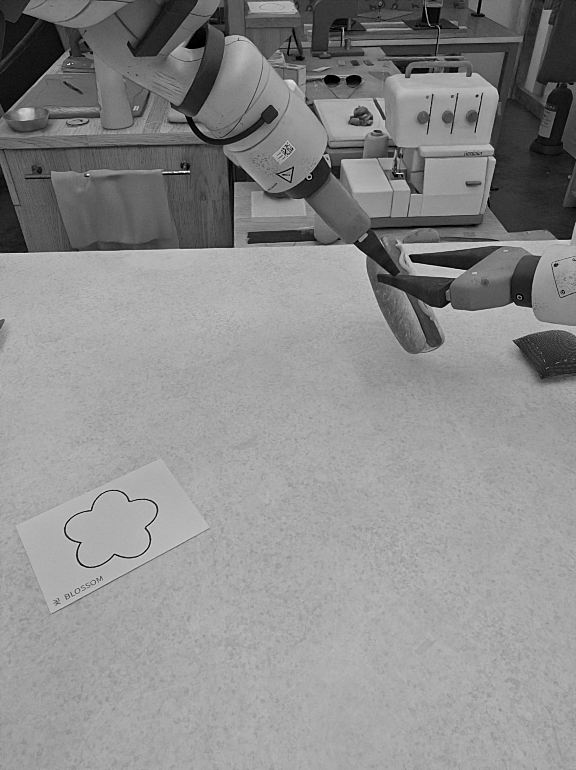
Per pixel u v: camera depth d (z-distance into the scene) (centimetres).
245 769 40.1
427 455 61.8
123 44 40.0
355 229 53.8
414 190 132.1
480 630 47.4
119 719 42.5
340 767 40.2
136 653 46.1
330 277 89.3
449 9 353.3
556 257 54.4
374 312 82.1
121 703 43.3
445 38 290.7
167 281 88.6
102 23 39.1
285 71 163.8
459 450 62.3
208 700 43.5
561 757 40.6
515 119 425.5
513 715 42.6
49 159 148.2
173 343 76.8
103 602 49.4
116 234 154.4
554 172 349.3
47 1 30.9
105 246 158.0
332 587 50.3
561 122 360.7
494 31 302.9
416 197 126.1
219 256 94.3
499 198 321.5
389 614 48.5
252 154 48.4
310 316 81.4
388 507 56.7
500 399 68.3
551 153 369.9
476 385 70.2
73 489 58.5
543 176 344.7
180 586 50.5
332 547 53.3
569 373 69.9
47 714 42.8
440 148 122.7
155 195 148.4
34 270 91.2
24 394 69.3
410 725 42.1
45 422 65.7
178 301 84.4
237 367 73.0
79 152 147.6
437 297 59.9
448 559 52.4
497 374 71.7
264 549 53.2
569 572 51.3
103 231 153.7
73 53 186.4
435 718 42.5
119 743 41.3
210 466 60.7
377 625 47.8
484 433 64.2
